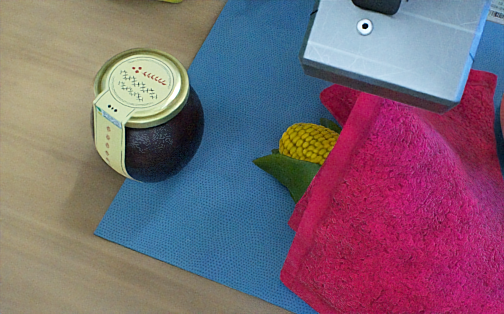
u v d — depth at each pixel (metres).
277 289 0.460
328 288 0.418
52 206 0.490
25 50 0.559
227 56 0.557
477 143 0.483
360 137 0.377
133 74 0.448
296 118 0.528
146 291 0.459
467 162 0.441
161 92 0.441
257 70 0.551
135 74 0.448
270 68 0.552
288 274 0.433
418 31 0.188
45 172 0.503
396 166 0.382
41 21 0.575
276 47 0.563
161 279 0.464
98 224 0.483
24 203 0.490
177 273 0.466
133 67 0.450
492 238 0.408
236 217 0.486
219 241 0.477
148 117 0.433
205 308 0.454
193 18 0.579
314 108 0.533
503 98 0.502
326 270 0.415
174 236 0.478
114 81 0.445
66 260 0.469
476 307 0.402
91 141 0.517
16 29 0.570
